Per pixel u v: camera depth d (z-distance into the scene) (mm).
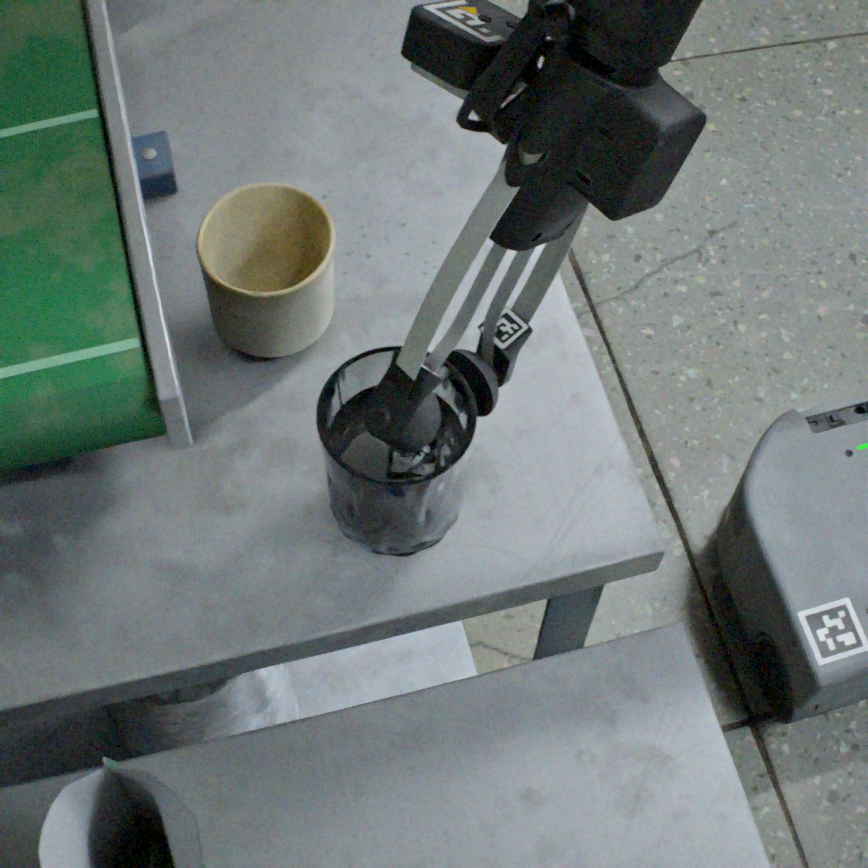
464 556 780
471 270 877
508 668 770
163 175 880
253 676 1094
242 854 712
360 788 733
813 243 1837
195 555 774
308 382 832
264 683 1133
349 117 936
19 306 726
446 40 604
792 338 1759
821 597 1409
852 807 1460
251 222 825
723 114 1945
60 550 771
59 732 1336
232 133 926
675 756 748
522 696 762
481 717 755
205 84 948
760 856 721
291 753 741
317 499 794
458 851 718
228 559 773
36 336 717
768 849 1435
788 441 1498
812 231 1847
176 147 919
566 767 743
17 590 758
